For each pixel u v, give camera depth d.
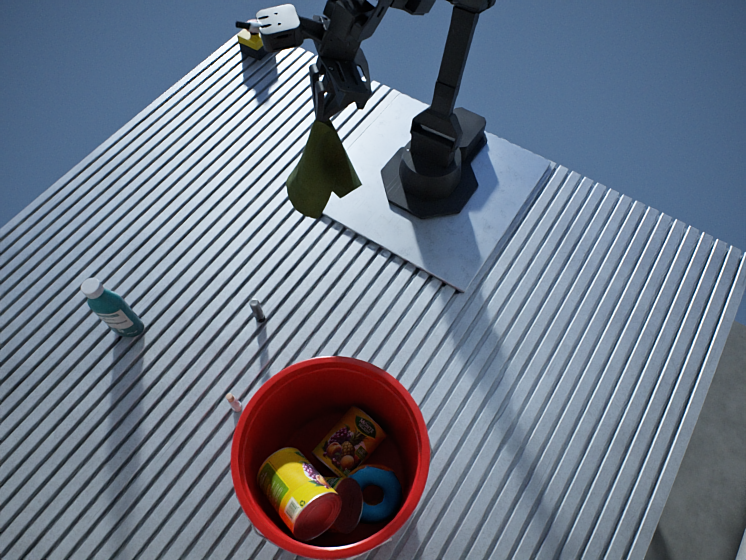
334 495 0.700
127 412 0.955
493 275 1.081
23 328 1.034
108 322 0.964
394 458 0.900
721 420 1.747
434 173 1.097
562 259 1.098
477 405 0.949
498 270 1.087
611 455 0.902
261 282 1.084
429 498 0.884
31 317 1.051
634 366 0.981
